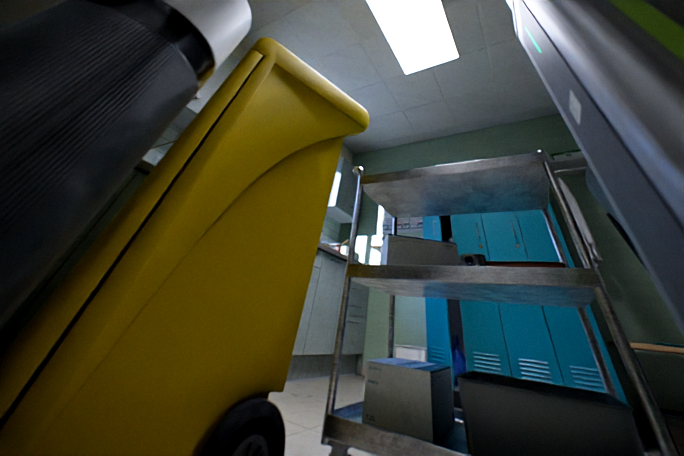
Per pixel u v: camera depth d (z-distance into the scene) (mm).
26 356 412
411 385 687
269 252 771
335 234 3461
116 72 378
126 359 501
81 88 328
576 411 545
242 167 802
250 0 2423
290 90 1084
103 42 367
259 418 574
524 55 2591
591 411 537
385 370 728
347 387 1892
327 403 679
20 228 267
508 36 2448
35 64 310
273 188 865
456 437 687
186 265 623
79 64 339
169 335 555
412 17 2374
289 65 1121
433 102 3241
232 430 539
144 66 397
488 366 1744
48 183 289
